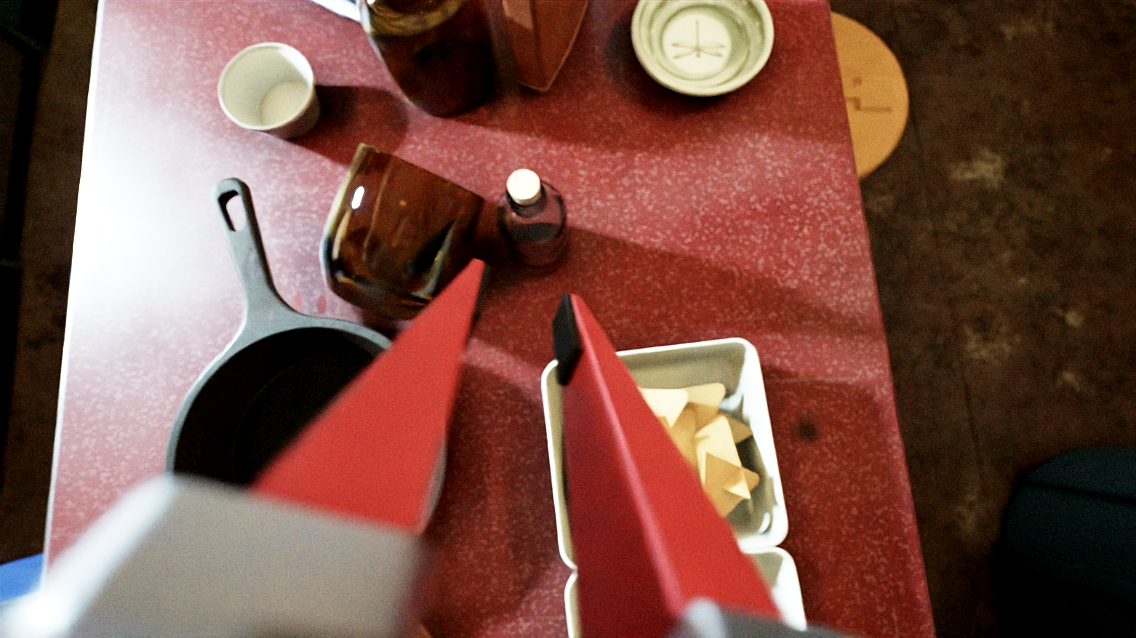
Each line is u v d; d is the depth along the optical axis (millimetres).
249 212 313
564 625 309
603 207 352
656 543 54
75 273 350
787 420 327
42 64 1412
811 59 369
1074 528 1007
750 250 346
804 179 354
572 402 100
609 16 377
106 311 345
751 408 305
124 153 364
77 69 1408
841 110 362
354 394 56
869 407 328
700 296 341
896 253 1290
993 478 1197
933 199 1312
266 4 383
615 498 67
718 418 301
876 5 1407
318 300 344
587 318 119
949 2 1406
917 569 311
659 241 348
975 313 1262
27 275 1312
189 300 345
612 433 75
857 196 351
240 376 314
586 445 84
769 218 349
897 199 1314
